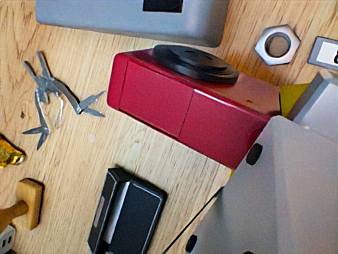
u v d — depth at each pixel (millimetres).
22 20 320
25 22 319
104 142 310
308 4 224
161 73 131
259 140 79
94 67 299
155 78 133
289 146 64
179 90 129
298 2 226
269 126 76
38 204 348
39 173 350
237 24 244
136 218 298
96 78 300
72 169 331
